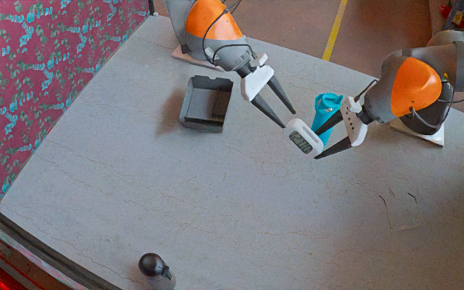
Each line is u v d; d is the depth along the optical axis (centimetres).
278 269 102.8
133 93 142.6
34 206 111.4
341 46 289.0
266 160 125.4
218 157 125.6
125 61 154.0
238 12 312.3
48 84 121.1
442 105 121.0
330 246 107.1
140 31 167.0
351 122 90.8
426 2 351.4
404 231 109.6
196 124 124.5
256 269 102.7
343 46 289.1
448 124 138.0
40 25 106.3
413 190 118.9
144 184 118.5
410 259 103.7
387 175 122.6
